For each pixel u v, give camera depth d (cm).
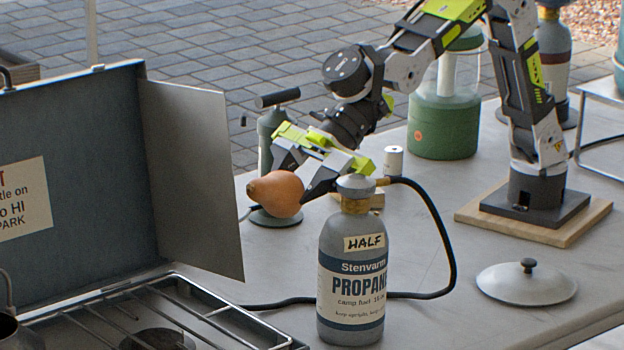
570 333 229.0
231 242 208.8
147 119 216.7
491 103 312.1
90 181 216.1
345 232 212.8
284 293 235.8
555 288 234.0
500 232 256.3
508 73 245.3
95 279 220.2
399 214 262.6
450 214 262.8
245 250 249.3
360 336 219.3
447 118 280.1
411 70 223.8
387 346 221.2
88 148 214.7
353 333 218.9
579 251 250.1
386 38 596.6
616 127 300.6
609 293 236.8
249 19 616.8
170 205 218.5
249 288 237.2
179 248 220.0
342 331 219.0
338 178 213.8
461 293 236.3
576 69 565.7
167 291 223.4
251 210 256.0
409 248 250.5
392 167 273.1
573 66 568.5
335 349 220.2
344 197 212.9
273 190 215.7
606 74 561.0
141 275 240.8
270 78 553.4
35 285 214.1
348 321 218.0
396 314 230.0
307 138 222.3
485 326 226.8
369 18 619.5
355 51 219.0
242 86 545.7
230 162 203.4
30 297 214.0
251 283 238.7
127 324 214.3
